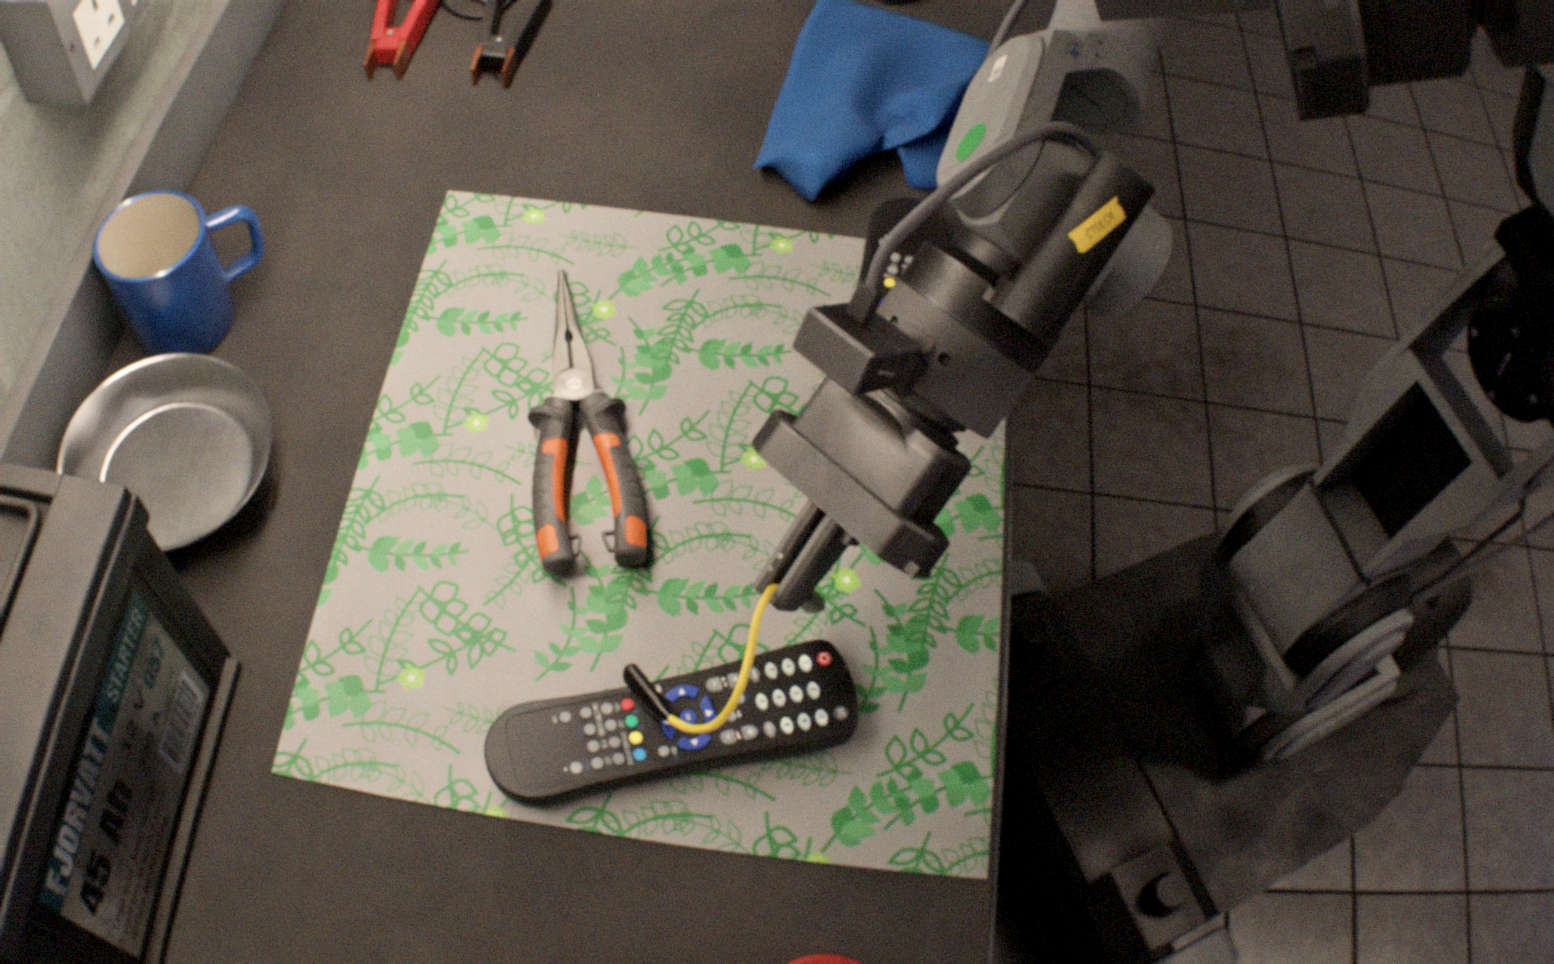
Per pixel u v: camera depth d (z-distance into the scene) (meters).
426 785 0.733
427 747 0.746
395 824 0.720
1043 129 0.630
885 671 0.781
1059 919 1.466
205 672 0.728
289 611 0.791
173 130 0.935
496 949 0.683
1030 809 1.467
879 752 0.752
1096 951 1.382
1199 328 2.081
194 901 0.686
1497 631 1.777
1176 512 1.886
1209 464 1.935
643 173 0.998
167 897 0.676
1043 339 0.629
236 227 0.961
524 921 0.692
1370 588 1.055
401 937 0.683
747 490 0.847
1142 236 0.662
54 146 0.792
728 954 0.686
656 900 0.702
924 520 0.693
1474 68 2.528
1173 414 1.983
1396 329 2.099
